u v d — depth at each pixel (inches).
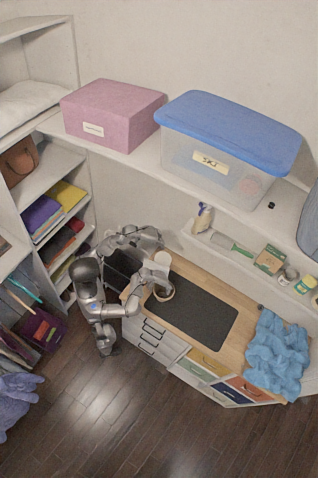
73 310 96.85
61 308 91.97
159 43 28.00
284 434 73.05
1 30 27.75
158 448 74.05
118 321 94.62
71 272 45.50
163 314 56.30
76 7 28.50
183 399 81.22
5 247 57.35
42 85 40.70
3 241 57.64
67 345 90.70
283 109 25.61
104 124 32.10
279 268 45.25
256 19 19.03
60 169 53.35
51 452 73.67
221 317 55.59
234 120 25.97
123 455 73.30
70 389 83.53
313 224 23.15
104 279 91.42
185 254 62.06
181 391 82.50
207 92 29.63
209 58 26.18
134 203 59.51
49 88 40.23
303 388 47.47
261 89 25.47
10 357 60.08
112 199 63.50
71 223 74.80
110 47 32.15
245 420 76.63
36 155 51.59
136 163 33.56
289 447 70.69
